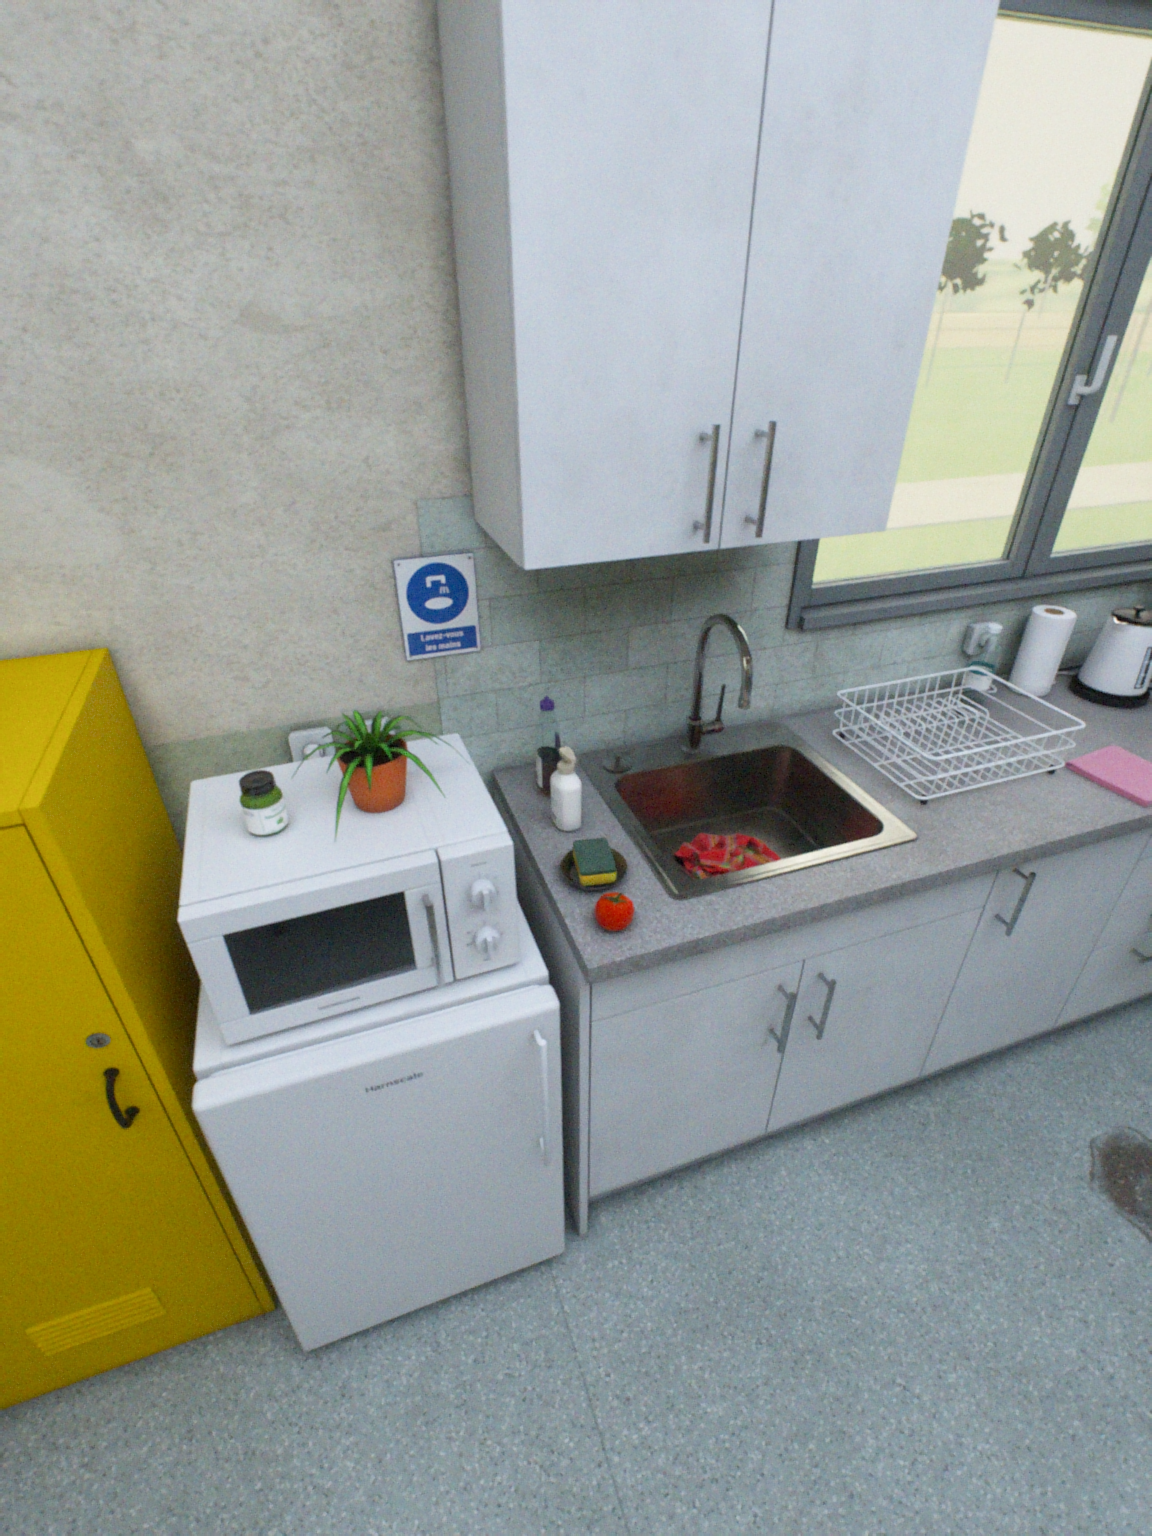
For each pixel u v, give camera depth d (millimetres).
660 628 1641
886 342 1135
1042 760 1715
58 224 1005
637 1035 1389
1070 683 2025
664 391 1059
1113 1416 1432
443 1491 1342
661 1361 1505
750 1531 1299
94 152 982
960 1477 1358
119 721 1269
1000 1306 1587
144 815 1309
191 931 996
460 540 1397
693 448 1116
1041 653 1923
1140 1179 1815
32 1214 1210
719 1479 1356
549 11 812
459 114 1008
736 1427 1418
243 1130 1107
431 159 1104
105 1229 1285
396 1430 1414
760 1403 1448
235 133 1019
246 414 1185
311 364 1181
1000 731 1829
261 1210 1213
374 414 1246
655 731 1781
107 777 1152
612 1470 1366
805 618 1729
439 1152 1297
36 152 965
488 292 1031
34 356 1064
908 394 1191
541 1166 1429
